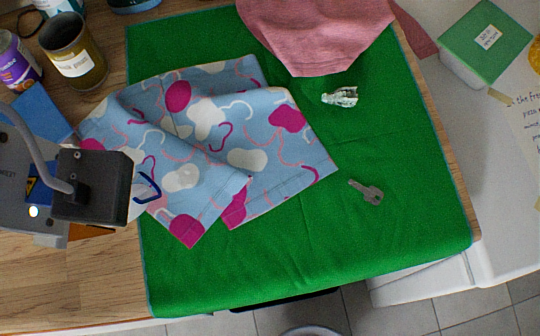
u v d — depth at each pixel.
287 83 0.618
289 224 0.538
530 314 1.306
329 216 0.541
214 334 1.327
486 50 0.645
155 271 0.518
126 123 0.581
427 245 0.521
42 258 0.526
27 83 0.592
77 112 0.610
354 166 0.566
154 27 0.667
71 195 0.205
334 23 0.634
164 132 0.575
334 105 0.602
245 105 0.591
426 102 0.603
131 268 0.521
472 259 0.602
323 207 0.545
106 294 0.508
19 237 0.537
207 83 0.616
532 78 0.688
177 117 0.598
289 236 0.532
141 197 0.346
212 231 0.537
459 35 0.657
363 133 0.584
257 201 0.548
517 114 0.660
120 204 0.228
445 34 0.657
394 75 0.620
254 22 0.653
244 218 0.540
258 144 0.579
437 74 0.691
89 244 0.533
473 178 0.619
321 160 0.568
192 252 0.527
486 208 0.600
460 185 0.552
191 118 0.591
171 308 0.502
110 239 0.535
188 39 0.654
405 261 0.521
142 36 0.660
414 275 0.880
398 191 0.551
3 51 0.522
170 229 0.537
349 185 0.556
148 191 0.361
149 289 0.509
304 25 0.650
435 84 0.684
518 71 0.694
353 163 0.568
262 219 0.541
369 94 0.608
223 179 0.550
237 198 0.548
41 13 0.613
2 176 0.218
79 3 0.640
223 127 0.585
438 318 1.323
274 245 0.528
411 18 0.736
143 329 1.334
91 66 0.586
